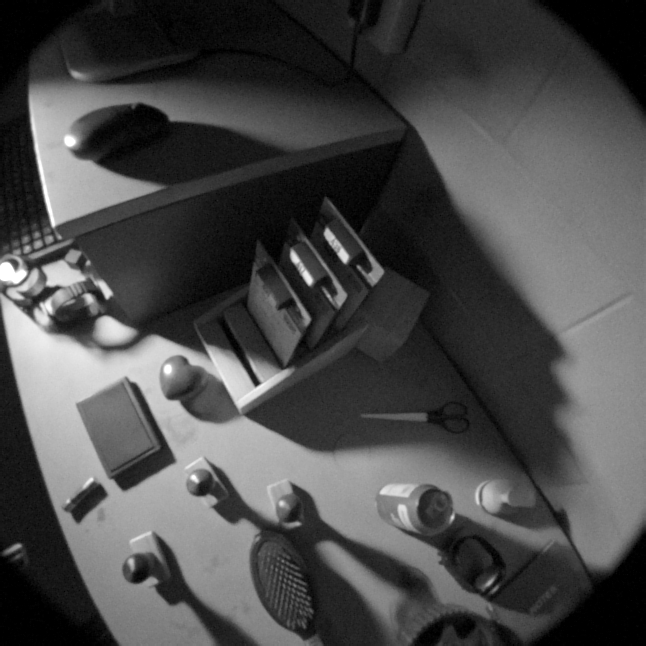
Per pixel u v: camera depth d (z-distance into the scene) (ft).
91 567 1.193
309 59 1.552
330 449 1.558
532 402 1.493
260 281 1.152
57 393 1.457
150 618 1.153
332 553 1.372
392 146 1.494
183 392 1.447
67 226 0.969
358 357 1.778
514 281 1.338
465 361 1.795
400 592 1.338
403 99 1.423
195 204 1.190
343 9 1.454
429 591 1.352
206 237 1.371
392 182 1.717
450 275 1.639
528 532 1.519
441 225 1.557
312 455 1.534
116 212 1.032
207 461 1.409
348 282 1.263
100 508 1.295
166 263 1.374
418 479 1.560
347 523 1.433
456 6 1.019
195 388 1.466
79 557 1.199
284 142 1.246
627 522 1.196
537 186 1.097
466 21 1.022
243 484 1.436
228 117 1.264
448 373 1.823
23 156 1.927
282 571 1.203
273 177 1.282
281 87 1.406
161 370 1.474
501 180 1.204
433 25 1.133
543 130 0.994
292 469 1.495
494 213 1.290
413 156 1.524
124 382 1.489
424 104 1.344
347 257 1.113
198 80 1.347
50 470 1.317
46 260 1.712
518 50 0.932
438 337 1.912
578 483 1.407
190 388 1.456
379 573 1.362
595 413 1.219
